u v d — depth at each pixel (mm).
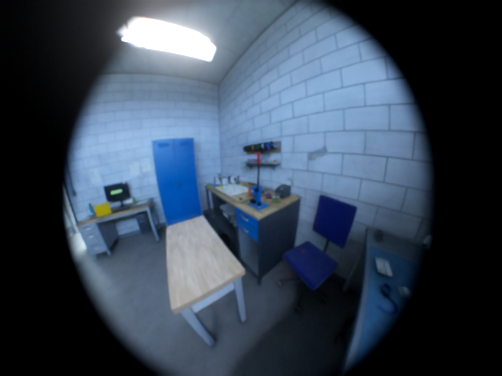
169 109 1994
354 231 880
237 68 1811
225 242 1503
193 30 949
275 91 1312
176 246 777
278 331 710
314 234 1278
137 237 1870
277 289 1121
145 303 795
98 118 1079
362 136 701
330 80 766
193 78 2090
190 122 2378
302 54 868
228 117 2424
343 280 982
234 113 2199
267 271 1211
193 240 864
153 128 1882
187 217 2371
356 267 801
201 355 518
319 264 885
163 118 1965
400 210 530
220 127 2842
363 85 564
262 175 1880
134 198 1757
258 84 1510
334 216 938
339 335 549
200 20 825
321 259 934
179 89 1997
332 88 780
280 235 1212
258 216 927
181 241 839
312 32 681
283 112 1309
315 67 825
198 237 906
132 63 1059
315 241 1279
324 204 1049
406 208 486
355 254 875
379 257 448
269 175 1752
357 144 752
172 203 2110
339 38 536
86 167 1093
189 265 623
